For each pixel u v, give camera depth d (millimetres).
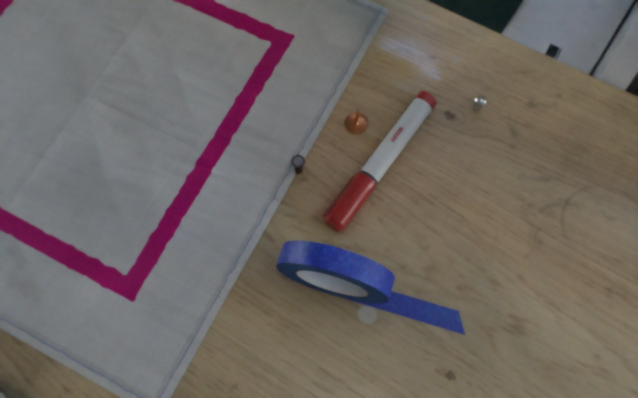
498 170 495
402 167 497
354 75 526
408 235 479
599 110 510
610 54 917
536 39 1019
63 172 501
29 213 491
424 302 461
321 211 487
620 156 497
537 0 1044
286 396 442
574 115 509
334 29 540
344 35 538
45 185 498
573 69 523
